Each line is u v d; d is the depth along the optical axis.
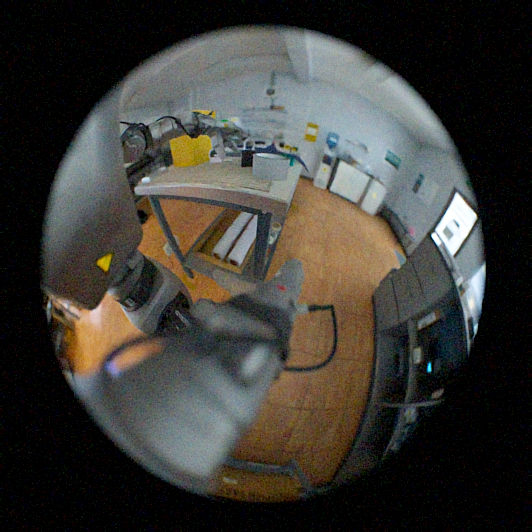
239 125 2.177
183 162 0.390
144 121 1.156
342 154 1.996
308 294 1.015
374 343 0.739
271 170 0.279
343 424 0.357
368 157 1.704
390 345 0.629
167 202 1.727
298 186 2.422
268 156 0.320
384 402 0.272
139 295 0.120
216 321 0.062
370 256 1.410
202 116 0.165
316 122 1.667
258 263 0.496
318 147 2.133
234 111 1.860
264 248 0.424
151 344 0.618
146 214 1.424
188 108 1.687
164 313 0.160
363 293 1.055
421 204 1.061
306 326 0.860
